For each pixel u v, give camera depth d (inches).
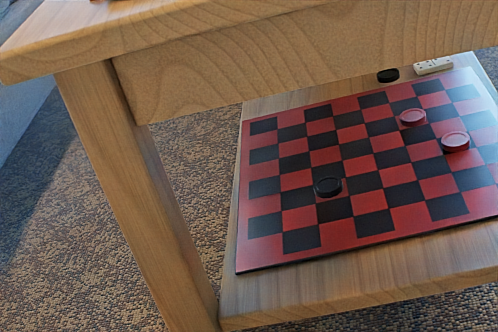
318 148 30.27
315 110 33.39
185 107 18.77
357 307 22.36
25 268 39.76
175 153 46.88
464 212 23.74
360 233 24.44
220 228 37.84
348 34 17.44
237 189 29.55
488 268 21.33
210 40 17.72
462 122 28.78
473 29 17.17
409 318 28.30
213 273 34.63
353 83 35.12
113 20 16.16
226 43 17.74
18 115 44.89
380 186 26.53
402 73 34.58
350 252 23.95
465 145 26.95
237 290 23.91
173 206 21.10
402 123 29.88
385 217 24.81
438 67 33.58
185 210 40.39
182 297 21.85
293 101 35.24
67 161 50.67
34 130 57.87
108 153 19.15
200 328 22.54
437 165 26.63
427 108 30.59
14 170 52.06
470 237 22.78
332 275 23.20
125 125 18.68
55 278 38.04
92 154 19.20
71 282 37.29
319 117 32.67
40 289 37.51
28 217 45.00
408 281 21.89
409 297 22.04
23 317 35.69
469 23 17.09
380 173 27.28
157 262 21.13
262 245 25.45
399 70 34.96
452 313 27.80
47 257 40.14
